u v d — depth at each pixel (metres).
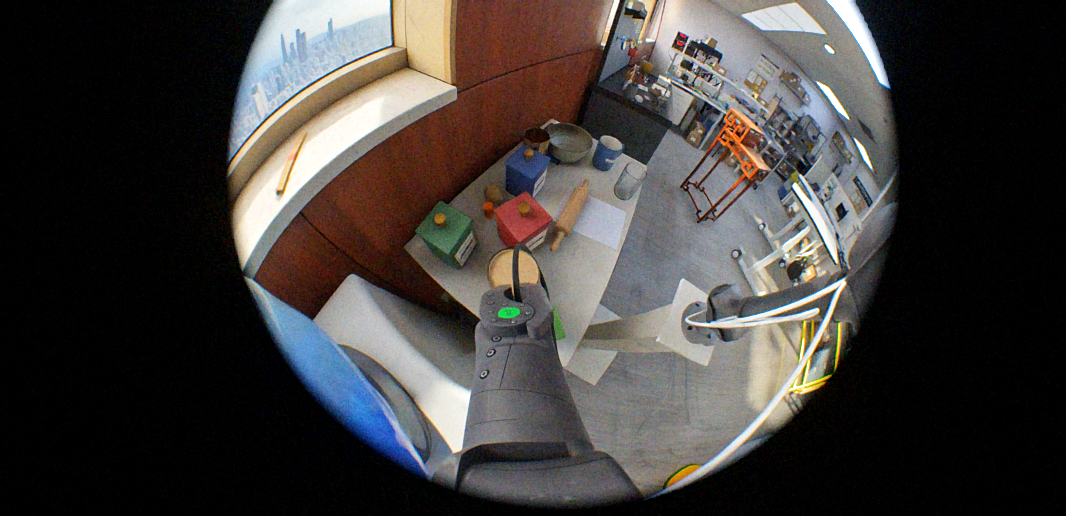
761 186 2.649
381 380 0.080
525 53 0.485
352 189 0.214
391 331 0.148
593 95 1.110
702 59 2.255
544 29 0.490
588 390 0.677
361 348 0.105
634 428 0.469
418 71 0.378
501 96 0.497
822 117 2.124
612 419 0.532
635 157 1.209
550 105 0.808
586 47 0.815
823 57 0.892
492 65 0.406
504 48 0.406
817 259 1.328
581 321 0.339
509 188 0.502
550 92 0.746
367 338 0.121
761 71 2.819
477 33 0.315
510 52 0.432
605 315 1.016
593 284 0.400
